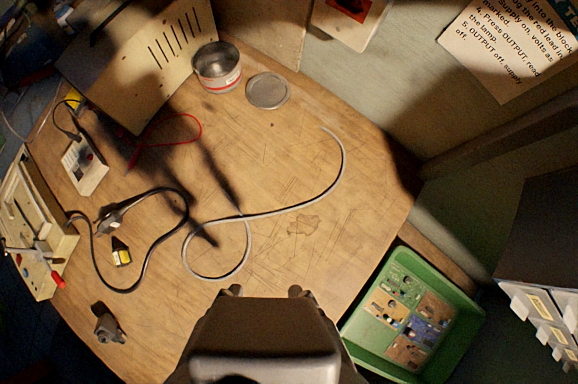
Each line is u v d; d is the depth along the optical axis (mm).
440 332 642
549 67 122
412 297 648
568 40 86
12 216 266
